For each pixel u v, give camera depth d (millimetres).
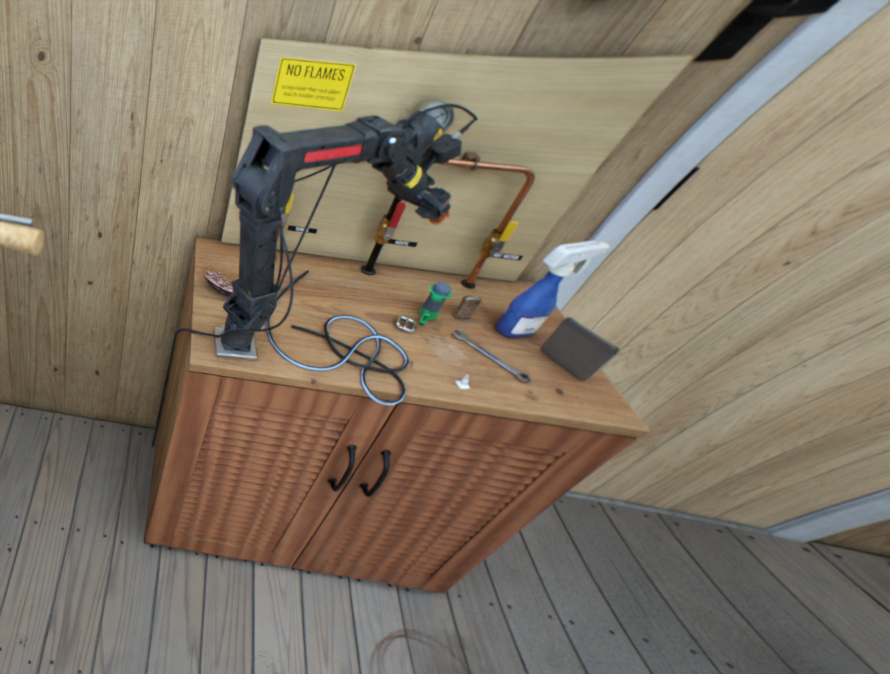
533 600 1521
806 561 1604
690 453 1540
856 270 1167
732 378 1368
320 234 1367
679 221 1162
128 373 1886
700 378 1386
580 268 1073
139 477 1894
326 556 1513
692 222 1158
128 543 1727
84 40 1236
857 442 1415
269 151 909
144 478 1890
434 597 1540
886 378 1300
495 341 1168
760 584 1557
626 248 1219
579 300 1323
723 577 1566
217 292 1319
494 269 1300
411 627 1487
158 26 1177
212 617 1548
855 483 1492
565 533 1656
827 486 1516
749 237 1158
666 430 1508
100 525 1776
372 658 1437
